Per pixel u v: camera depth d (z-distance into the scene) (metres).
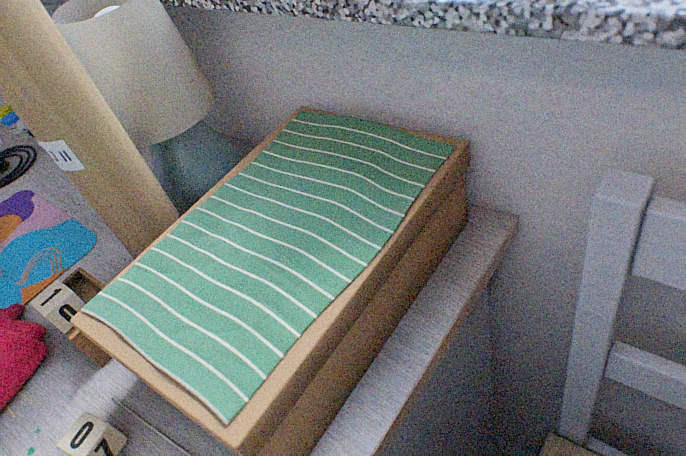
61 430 0.511
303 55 0.595
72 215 0.766
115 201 0.526
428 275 0.525
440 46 0.475
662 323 0.557
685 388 0.475
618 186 0.373
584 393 0.569
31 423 0.525
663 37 0.305
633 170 0.448
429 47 0.483
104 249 0.692
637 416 0.710
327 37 0.552
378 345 0.479
